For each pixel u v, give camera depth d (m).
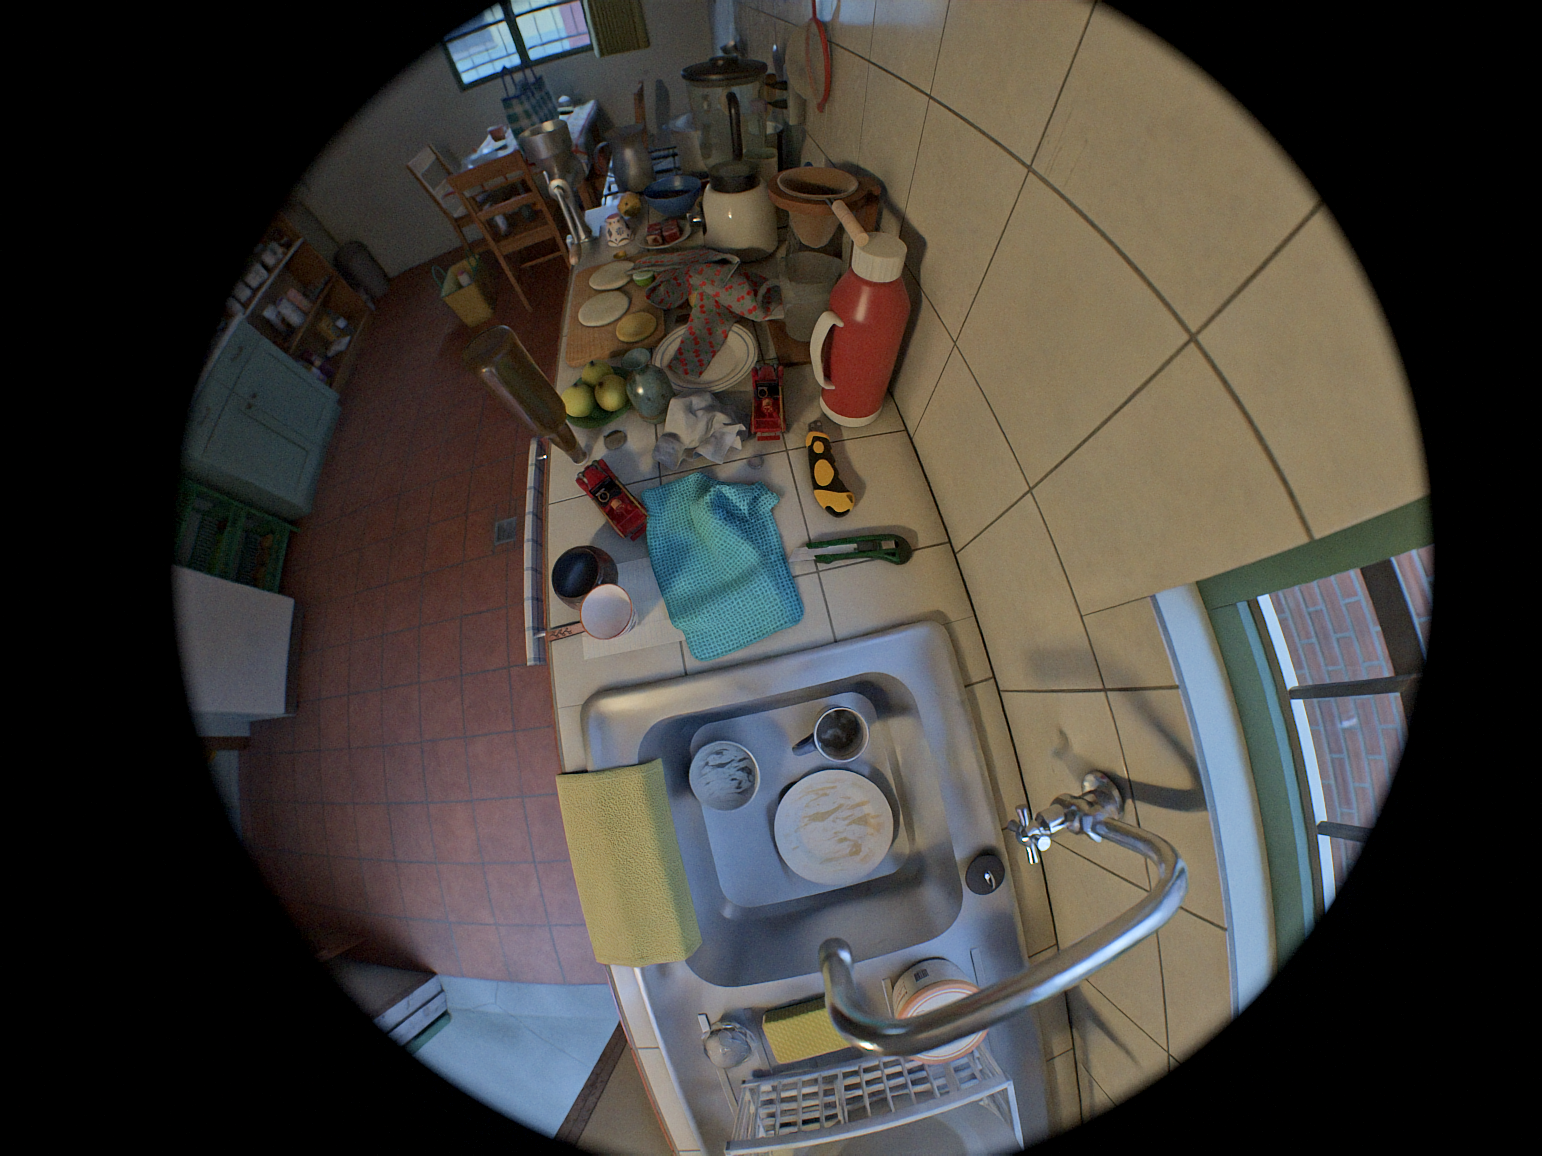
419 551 1.456
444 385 1.775
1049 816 0.285
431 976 0.867
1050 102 0.174
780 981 0.359
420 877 1.020
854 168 0.498
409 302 2.079
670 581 0.515
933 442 0.529
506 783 1.178
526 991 0.916
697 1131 0.265
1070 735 0.343
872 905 0.477
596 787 0.418
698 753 0.548
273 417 1.239
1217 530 0.175
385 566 1.427
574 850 0.401
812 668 0.484
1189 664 0.220
